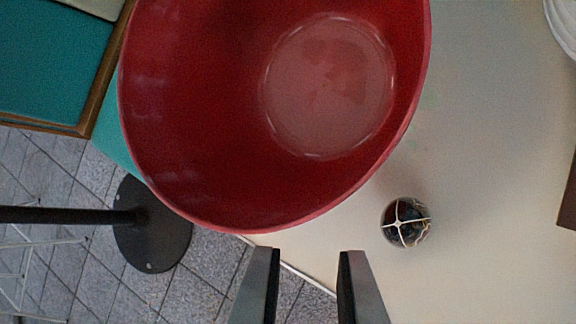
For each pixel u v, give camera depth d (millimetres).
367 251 465
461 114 431
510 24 413
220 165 475
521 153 400
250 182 466
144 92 459
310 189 447
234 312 100
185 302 1509
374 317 99
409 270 442
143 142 438
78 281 1783
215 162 475
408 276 442
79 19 963
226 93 521
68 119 1042
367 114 473
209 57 508
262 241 523
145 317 1590
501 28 417
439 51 446
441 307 423
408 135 455
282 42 526
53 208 1259
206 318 1463
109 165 1739
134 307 1619
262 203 429
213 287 1462
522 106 403
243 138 512
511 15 413
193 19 484
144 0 442
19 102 932
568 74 382
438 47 447
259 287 110
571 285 365
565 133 381
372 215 466
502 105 413
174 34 478
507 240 399
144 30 454
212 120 504
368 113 472
